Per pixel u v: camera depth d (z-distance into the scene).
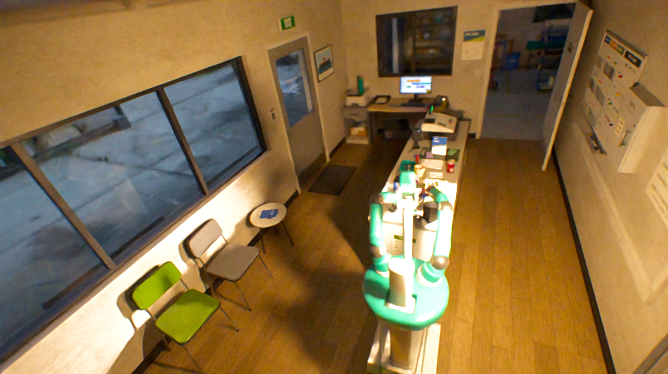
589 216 2.917
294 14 3.973
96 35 2.014
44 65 1.798
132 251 2.519
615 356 2.123
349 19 5.193
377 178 4.747
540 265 3.008
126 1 1.419
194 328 2.428
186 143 2.822
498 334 2.507
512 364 2.307
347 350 2.568
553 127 4.000
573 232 3.270
